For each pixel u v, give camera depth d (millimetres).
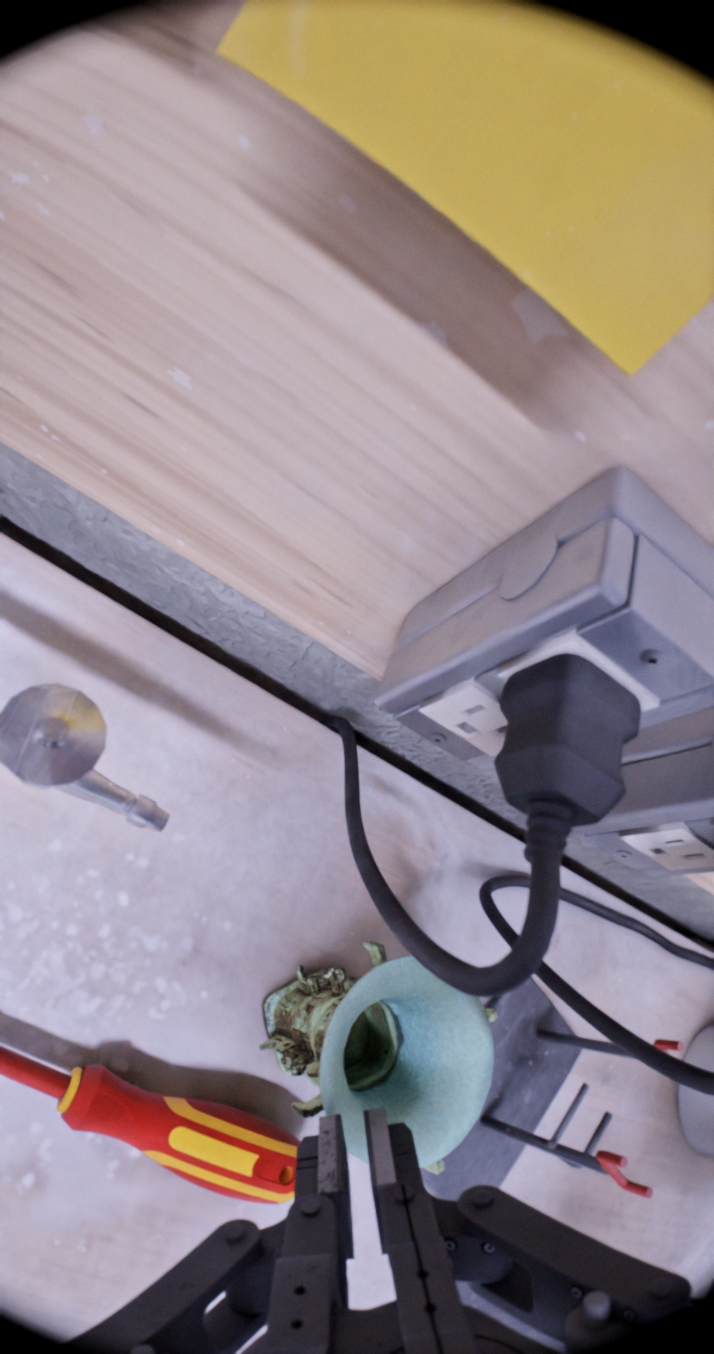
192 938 271
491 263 129
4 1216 204
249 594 274
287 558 243
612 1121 346
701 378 133
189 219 143
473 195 92
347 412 177
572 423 155
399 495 196
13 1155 214
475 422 165
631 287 95
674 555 155
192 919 274
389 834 334
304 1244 126
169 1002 258
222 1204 241
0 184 147
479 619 179
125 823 273
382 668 287
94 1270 211
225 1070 260
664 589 147
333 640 281
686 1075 174
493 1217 127
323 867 310
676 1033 391
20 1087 223
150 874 271
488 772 374
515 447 167
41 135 133
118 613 300
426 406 166
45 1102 225
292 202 132
